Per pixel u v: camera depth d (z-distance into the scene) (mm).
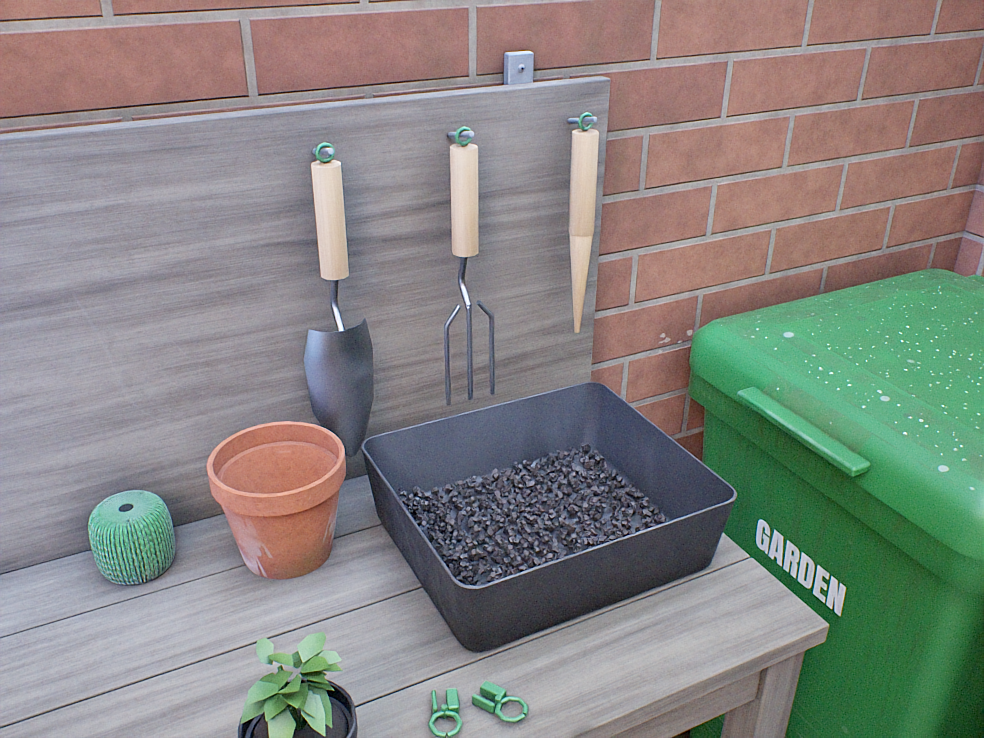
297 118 840
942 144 1309
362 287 947
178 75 806
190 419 922
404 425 1049
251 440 929
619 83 1017
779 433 1062
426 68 907
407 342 1001
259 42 825
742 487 1184
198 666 800
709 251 1191
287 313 920
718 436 1201
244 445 925
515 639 826
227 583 893
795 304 1217
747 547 1211
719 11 1037
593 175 962
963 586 879
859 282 1358
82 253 805
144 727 742
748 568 918
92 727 742
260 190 853
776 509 1132
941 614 935
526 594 794
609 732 759
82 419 870
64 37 753
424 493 981
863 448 947
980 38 1251
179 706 761
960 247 1433
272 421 967
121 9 763
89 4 751
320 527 882
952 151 1326
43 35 746
